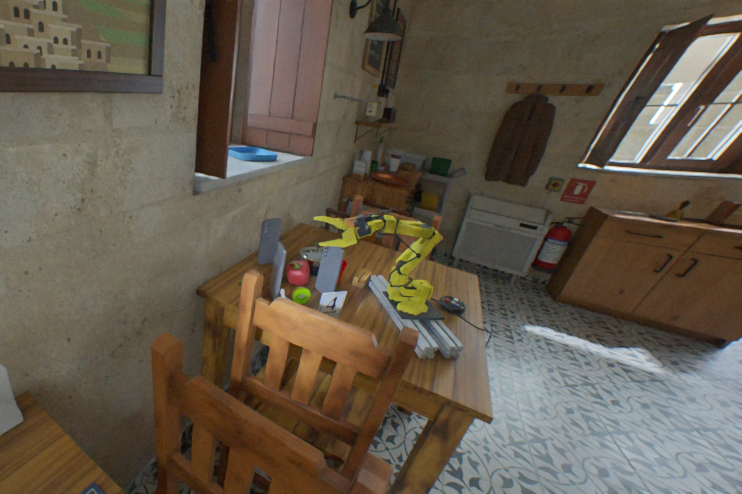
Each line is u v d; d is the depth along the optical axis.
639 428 1.474
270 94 1.480
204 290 1.021
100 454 0.889
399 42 2.614
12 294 0.566
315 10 1.252
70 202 0.618
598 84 2.252
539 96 2.400
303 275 1.045
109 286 0.761
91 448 0.852
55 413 0.715
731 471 1.353
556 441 1.361
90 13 0.519
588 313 2.382
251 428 0.460
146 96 0.695
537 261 2.632
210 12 0.798
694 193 2.177
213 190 1.002
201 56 0.862
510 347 1.948
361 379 0.811
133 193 0.745
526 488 1.172
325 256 1.020
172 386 0.561
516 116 2.496
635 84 2.201
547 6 2.307
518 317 2.272
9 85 0.445
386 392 0.641
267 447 0.449
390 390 0.635
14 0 0.423
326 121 1.635
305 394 0.787
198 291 1.025
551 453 1.308
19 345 0.600
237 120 1.694
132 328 0.866
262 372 1.124
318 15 1.251
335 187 2.078
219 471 1.069
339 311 0.905
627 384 1.723
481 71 2.628
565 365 1.819
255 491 1.126
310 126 1.395
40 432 0.533
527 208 2.614
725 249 1.988
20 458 0.486
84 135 0.604
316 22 1.264
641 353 1.986
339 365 0.711
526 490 1.165
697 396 1.705
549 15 2.312
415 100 3.004
